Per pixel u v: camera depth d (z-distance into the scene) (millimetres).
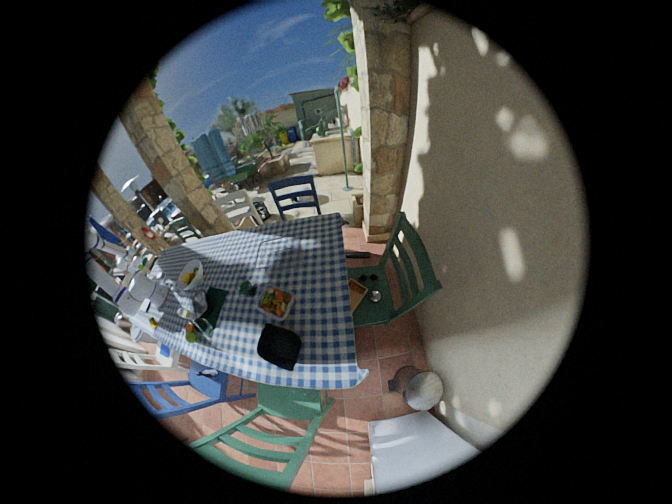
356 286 950
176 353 660
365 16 253
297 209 2407
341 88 2417
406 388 566
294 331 548
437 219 745
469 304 505
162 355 590
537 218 191
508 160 246
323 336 526
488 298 394
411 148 852
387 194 1252
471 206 468
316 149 2694
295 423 645
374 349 1016
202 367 605
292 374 429
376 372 890
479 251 451
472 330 461
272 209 2541
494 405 194
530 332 183
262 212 2233
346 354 467
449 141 490
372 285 942
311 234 908
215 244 997
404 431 415
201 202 1209
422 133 673
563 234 115
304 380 411
